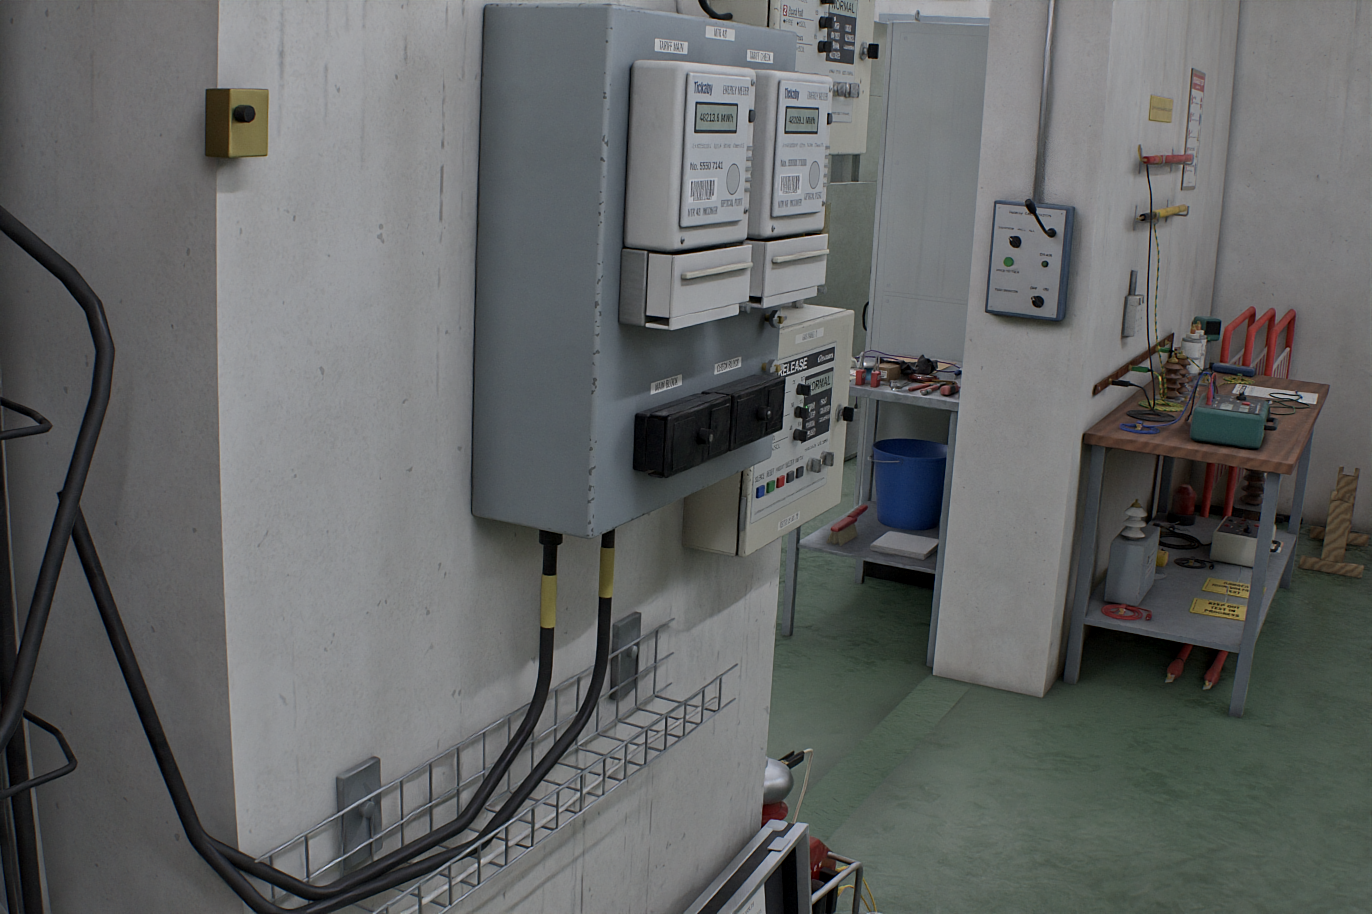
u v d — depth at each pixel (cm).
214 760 130.2
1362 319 622.5
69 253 127.3
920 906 319.4
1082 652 479.6
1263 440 433.8
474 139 147.8
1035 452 428.0
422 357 145.8
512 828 174.7
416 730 154.1
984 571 442.0
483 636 163.1
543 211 146.2
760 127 160.9
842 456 227.1
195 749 131.2
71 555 134.6
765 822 269.6
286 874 133.5
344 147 130.6
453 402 151.7
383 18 132.2
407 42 135.9
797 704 428.8
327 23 125.7
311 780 139.5
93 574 123.1
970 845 348.0
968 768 390.4
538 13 142.4
